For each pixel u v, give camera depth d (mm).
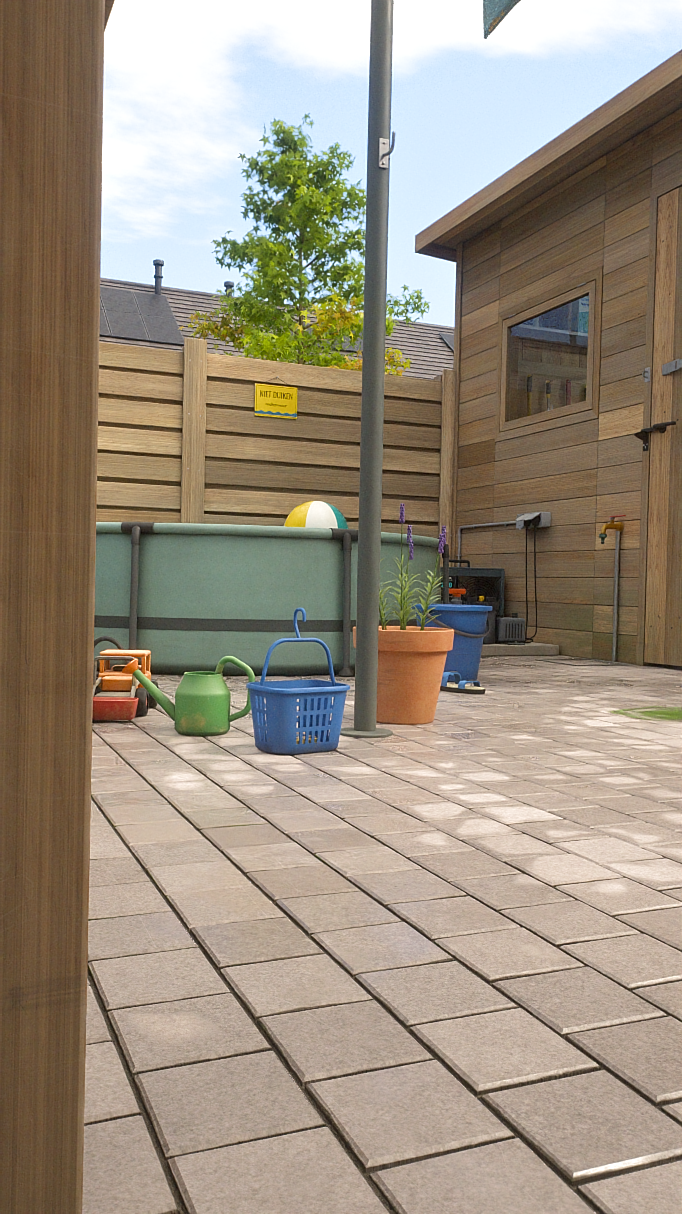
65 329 439
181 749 1858
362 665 2082
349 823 1326
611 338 4429
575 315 5707
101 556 3343
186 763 1718
